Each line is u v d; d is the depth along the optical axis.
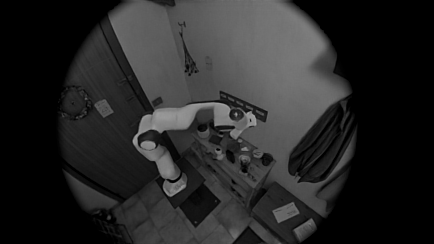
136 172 1.703
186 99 1.701
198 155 2.100
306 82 0.584
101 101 1.061
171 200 1.034
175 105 1.633
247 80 0.866
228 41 0.794
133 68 1.128
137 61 1.121
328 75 0.488
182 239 1.408
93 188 1.365
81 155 1.128
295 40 0.515
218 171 1.606
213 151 1.244
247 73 0.833
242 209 1.541
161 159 0.858
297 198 1.117
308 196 1.012
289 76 0.635
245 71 0.836
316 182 0.834
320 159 0.636
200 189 1.783
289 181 1.117
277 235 1.002
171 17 1.058
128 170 1.600
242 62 0.812
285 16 0.481
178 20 1.017
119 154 1.417
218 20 0.749
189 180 1.130
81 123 1.020
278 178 1.230
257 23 0.595
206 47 0.974
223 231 1.411
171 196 1.057
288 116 0.776
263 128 1.012
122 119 1.266
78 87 0.866
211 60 1.019
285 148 0.944
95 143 1.181
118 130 1.288
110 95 1.091
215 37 0.851
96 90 0.996
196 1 0.769
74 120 0.968
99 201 1.511
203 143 1.328
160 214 1.638
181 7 0.898
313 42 0.462
